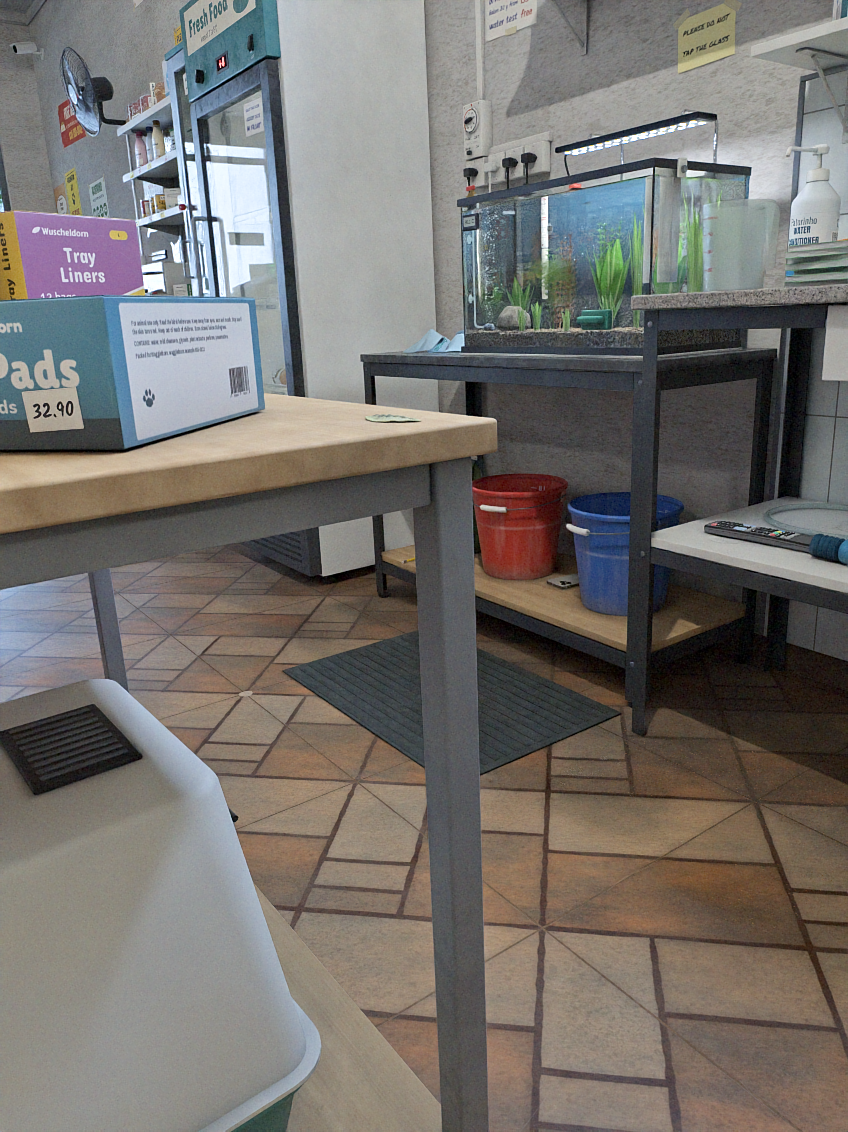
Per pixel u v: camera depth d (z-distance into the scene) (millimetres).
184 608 2617
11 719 728
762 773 1567
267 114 2349
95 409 453
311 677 2061
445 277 2745
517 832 1423
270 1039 649
